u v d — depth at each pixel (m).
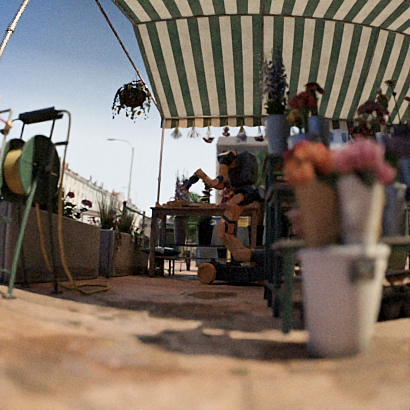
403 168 1.303
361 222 0.585
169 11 2.667
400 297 0.975
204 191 4.001
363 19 2.430
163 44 3.163
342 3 2.184
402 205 0.935
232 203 2.915
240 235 5.316
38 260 1.671
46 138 1.338
